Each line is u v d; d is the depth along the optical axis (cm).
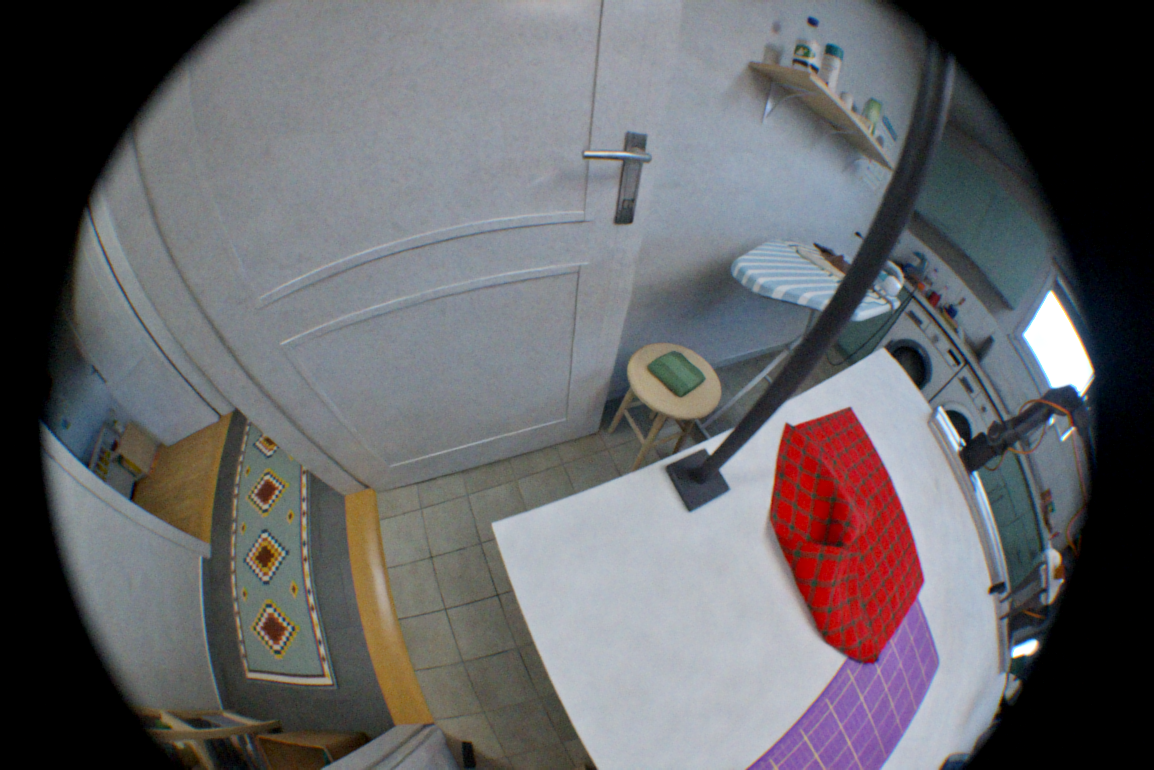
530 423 105.6
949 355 85.0
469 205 42.6
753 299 119.5
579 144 38.8
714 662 21.2
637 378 90.5
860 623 20.1
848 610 21.5
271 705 41.5
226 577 68.5
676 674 20.8
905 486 32.0
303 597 76.5
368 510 102.3
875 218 7.6
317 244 35.1
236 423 117.6
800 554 24.9
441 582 91.4
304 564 84.5
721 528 29.6
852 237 100.4
